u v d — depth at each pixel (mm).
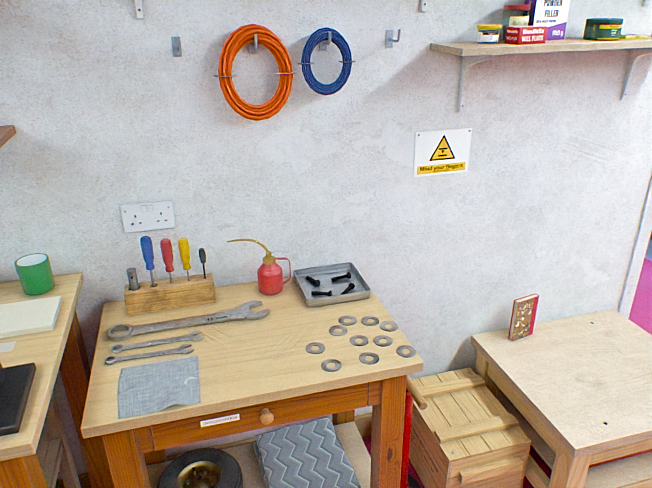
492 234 1946
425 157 1743
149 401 1218
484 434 1792
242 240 1577
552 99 1787
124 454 1239
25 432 1001
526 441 1762
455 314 2053
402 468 1853
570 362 1914
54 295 1461
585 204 2007
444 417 1871
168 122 1487
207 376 1296
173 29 1397
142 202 1557
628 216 2090
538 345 2009
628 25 1752
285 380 1279
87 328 1669
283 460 1724
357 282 1701
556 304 2177
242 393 1239
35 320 1322
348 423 1946
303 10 1464
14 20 1296
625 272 2210
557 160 1892
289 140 1600
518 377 1844
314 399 1332
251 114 1495
